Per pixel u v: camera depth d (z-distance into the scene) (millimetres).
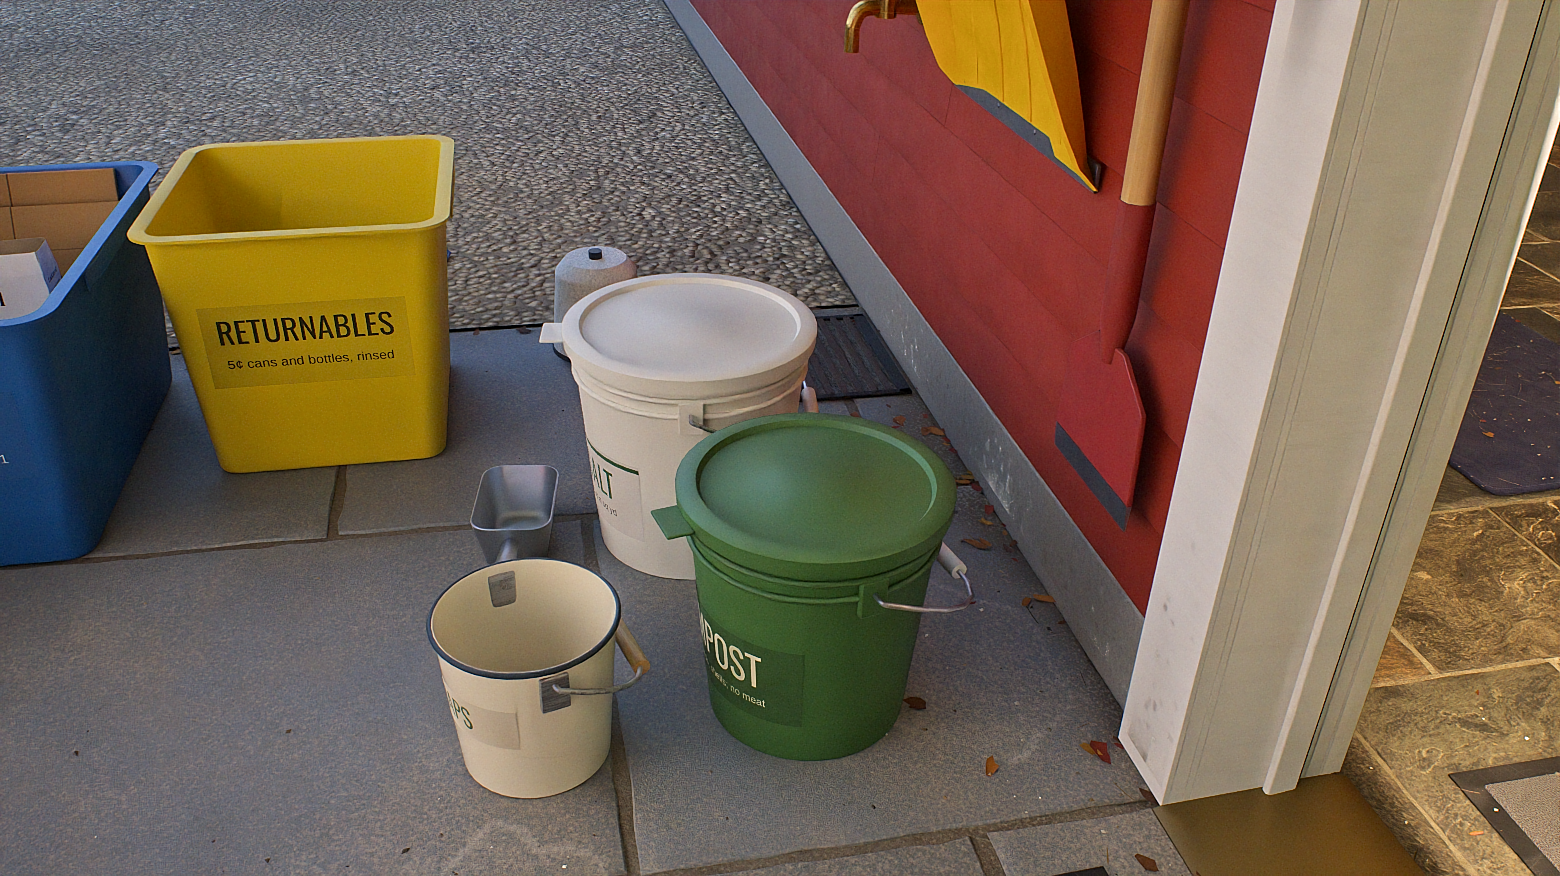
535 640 1301
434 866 1130
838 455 1265
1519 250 2630
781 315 1512
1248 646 1126
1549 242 2686
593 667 1156
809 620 1148
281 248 1533
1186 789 1210
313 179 1861
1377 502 1054
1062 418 1372
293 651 1383
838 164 2384
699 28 3908
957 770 1254
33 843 1132
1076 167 1295
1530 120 909
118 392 1637
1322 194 904
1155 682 1208
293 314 1584
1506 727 1324
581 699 1162
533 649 1305
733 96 3404
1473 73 879
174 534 1573
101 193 1792
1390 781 1252
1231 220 1013
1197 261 1139
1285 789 1225
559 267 1993
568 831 1172
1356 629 1147
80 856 1121
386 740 1268
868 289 2216
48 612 1427
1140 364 1256
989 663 1403
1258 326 988
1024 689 1366
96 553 1531
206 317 1562
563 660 1310
